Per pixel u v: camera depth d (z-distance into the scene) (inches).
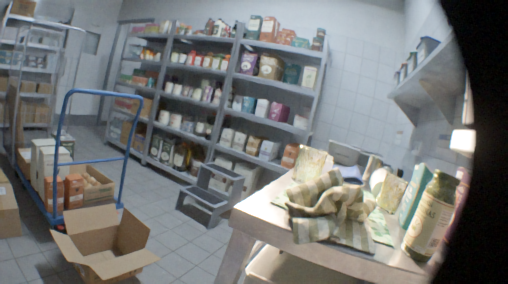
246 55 93.44
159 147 117.19
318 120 95.03
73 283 38.50
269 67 88.12
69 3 129.15
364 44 81.50
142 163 122.30
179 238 68.60
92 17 143.99
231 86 105.40
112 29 162.31
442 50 15.42
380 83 79.01
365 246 11.98
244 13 111.53
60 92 143.18
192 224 78.70
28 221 51.19
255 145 91.50
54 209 46.36
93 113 172.76
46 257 42.19
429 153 33.82
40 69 115.88
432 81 25.22
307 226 13.42
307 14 94.54
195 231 74.68
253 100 92.38
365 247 11.86
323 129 93.92
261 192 19.68
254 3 108.29
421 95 35.20
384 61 77.06
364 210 16.35
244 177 87.03
